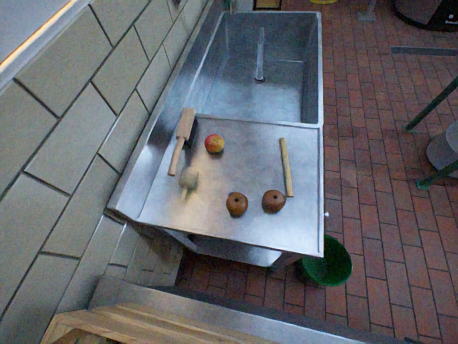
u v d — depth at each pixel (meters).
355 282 1.262
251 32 1.320
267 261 1.204
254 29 1.301
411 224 1.392
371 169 1.610
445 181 1.512
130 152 0.653
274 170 0.712
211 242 1.283
